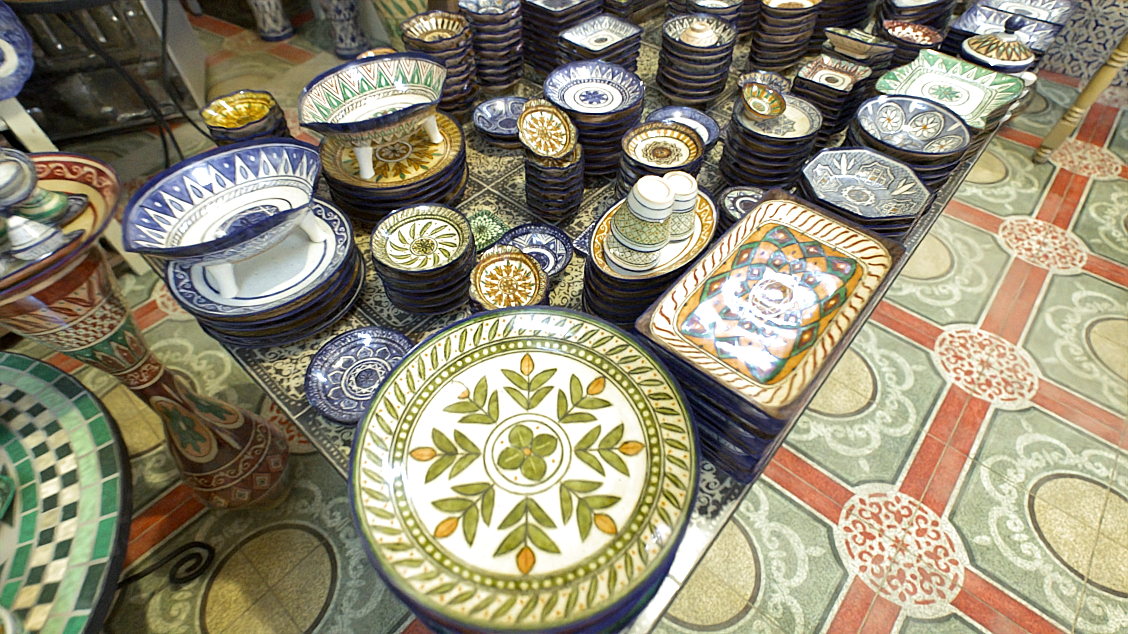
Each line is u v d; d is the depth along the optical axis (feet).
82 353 2.598
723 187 3.021
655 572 1.270
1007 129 7.497
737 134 2.818
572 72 2.968
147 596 3.824
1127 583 3.852
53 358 5.122
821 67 3.124
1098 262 5.865
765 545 4.026
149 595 3.828
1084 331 5.274
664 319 1.802
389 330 2.202
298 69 8.657
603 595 1.259
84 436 2.545
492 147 3.274
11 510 2.326
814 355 1.704
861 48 2.987
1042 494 4.260
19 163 2.083
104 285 2.492
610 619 1.263
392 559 1.303
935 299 5.542
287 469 4.008
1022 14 3.568
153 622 3.721
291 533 4.093
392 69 2.779
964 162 3.159
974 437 4.570
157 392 3.047
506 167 3.146
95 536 2.256
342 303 2.414
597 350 1.721
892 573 3.900
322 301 2.264
